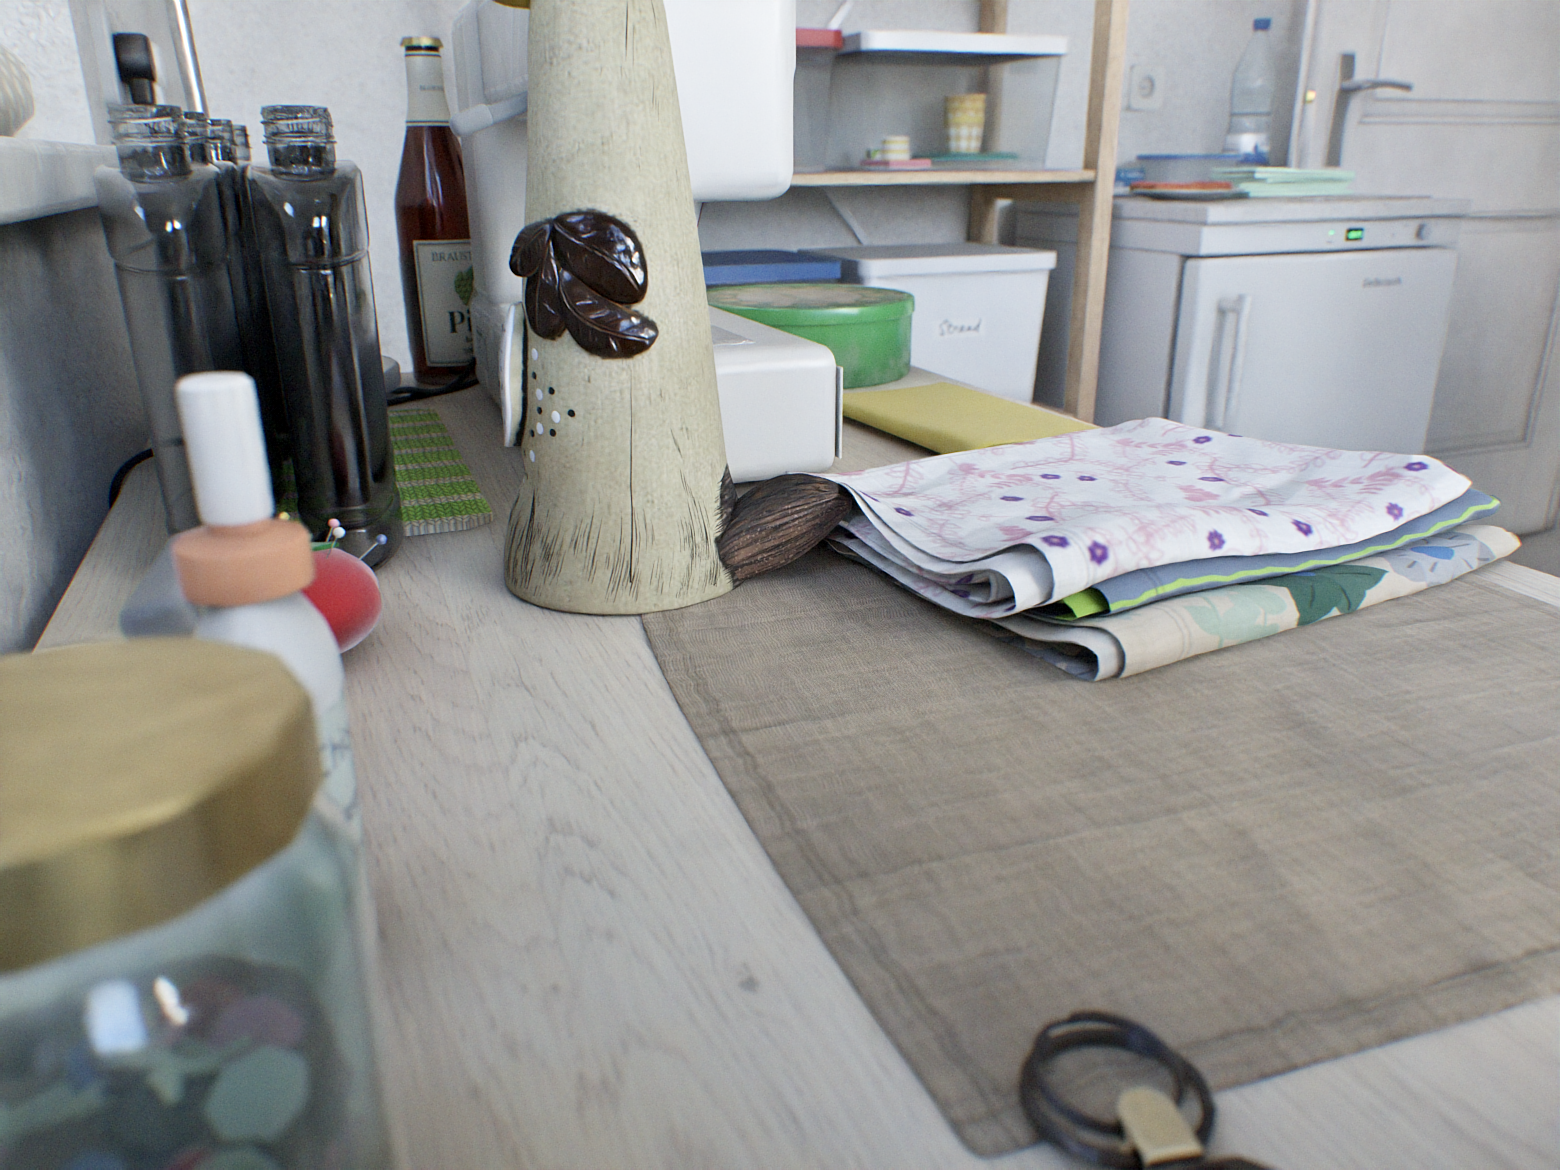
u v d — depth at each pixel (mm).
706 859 297
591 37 408
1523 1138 211
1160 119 2342
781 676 400
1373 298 1921
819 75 1902
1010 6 2151
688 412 453
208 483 219
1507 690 385
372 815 319
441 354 915
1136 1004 244
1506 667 403
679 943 265
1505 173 2528
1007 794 325
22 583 498
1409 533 489
